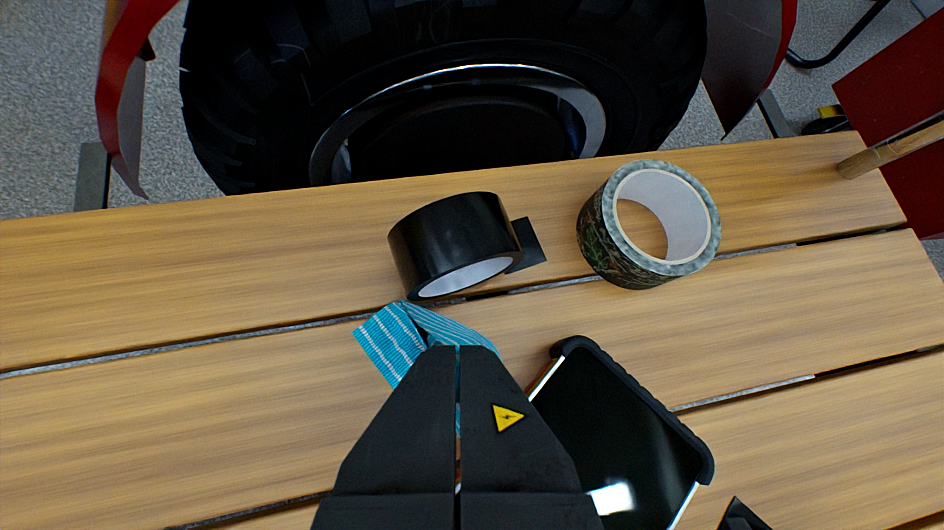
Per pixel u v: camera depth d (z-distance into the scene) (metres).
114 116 0.317
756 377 0.345
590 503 0.096
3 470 0.258
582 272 0.356
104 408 0.276
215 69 0.342
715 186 0.405
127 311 0.298
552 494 0.098
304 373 0.300
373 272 0.331
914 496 0.329
